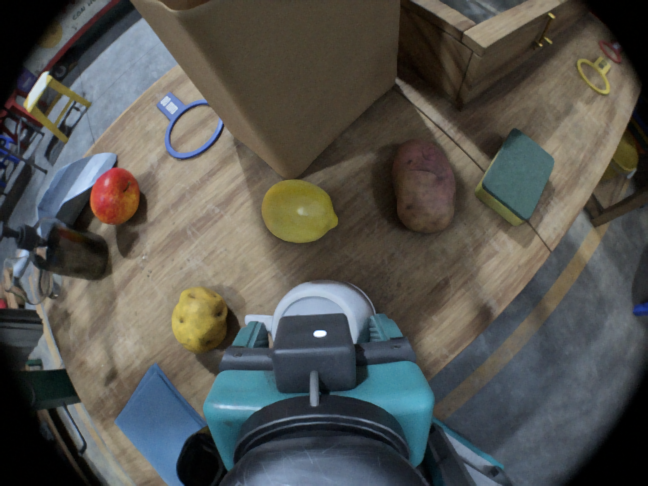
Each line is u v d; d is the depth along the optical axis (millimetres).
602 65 327
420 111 350
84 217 383
